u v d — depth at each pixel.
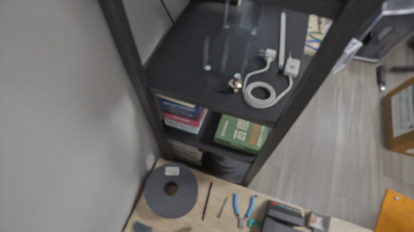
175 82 0.584
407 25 1.912
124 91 0.577
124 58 0.482
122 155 0.674
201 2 0.746
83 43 0.393
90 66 0.430
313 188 1.641
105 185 0.629
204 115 0.853
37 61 0.318
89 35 0.400
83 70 0.415
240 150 0.795
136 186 0.862
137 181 0.856
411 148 1.678
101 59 0.454
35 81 0.325
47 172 0.402
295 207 0.875
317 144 1.808
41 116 0.354
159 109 0.844
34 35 0.305
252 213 0.865
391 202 1.580
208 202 0.885
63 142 0.421
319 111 1.956
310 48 1.260
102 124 0.529
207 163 1.085
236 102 0.554
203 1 0.749
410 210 1.563
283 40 0.650
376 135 1.845
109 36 0.454
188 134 0.825
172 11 0.693
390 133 1.814
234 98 0.560
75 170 0.481
